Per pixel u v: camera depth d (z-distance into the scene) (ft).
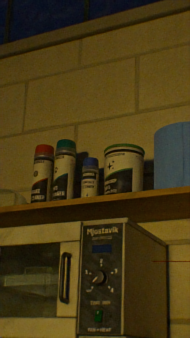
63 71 6.184
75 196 5.505
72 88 6.020
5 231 4.394
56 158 5.169
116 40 5.965
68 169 5.092
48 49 6.400
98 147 5.582
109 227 3.961
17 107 6.310
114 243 3.897
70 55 6.207
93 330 3.741
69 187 5.039
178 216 4.793
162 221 4.968
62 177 5.052
